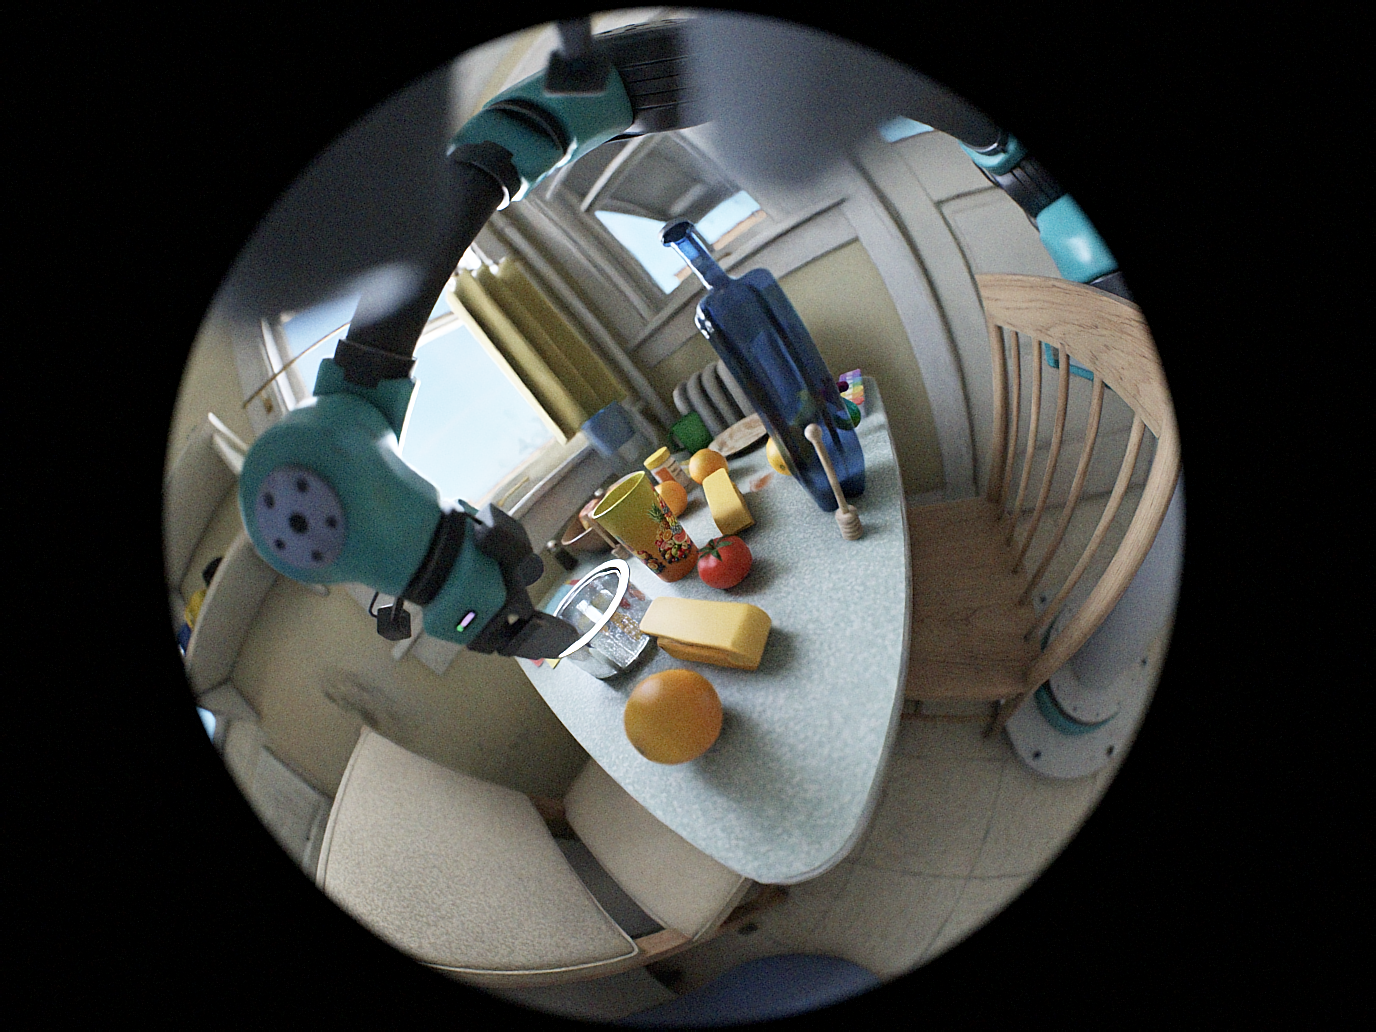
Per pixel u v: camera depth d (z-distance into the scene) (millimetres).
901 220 285
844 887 203
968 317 350
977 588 285
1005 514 303
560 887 145
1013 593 226
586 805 370
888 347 545
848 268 455
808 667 163
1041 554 404
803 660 170
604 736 212
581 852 323
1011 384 368
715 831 103
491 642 145
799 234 438
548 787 531
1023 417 387
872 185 251
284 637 189
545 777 537
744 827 98
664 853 239
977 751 269
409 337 103
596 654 249
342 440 61
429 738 382
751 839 89
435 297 103
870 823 319
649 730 132
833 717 126
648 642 275
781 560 260
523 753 525
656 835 275
